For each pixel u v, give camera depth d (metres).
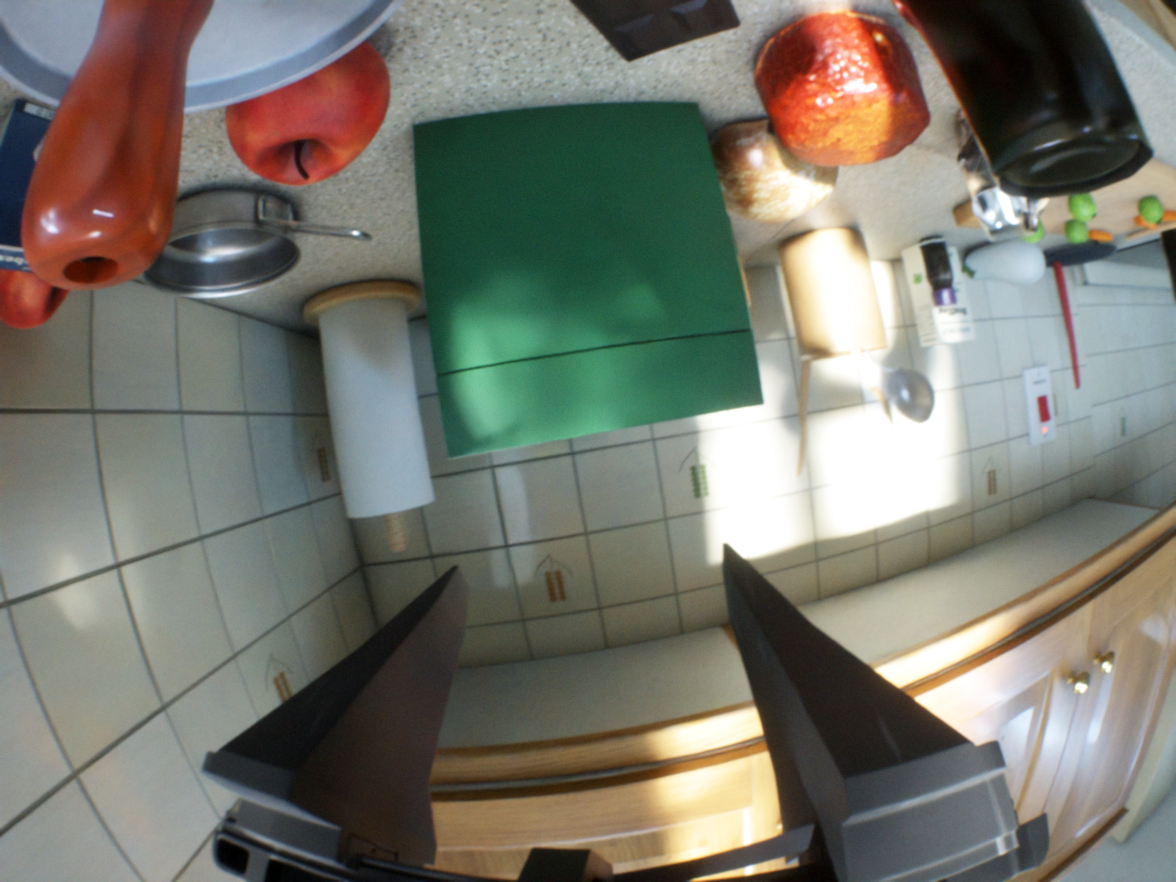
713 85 0.248
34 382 0.177
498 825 0.401
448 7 0.155
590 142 0.257
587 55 0.210
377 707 0.091
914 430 0.734
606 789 0.405
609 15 0.173
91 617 0.204
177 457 0.336
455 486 0.697
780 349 0.715
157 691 0.248
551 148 0.254
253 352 0.481
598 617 0.716
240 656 0.366
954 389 0.737
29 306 0.138
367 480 0.499
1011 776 0.444
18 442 0.161
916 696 0.422
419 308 0.640
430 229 0.245
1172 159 0.219
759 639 0.095
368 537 0.692
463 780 0.419
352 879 0.068
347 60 0.140
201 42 0.078
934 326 0.637
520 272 0.254
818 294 0.561
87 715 0.170
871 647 0.550
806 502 0.727
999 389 0.744
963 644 0.446
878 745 0.059
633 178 0.262
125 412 0.275
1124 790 0.489
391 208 0.341
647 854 0.414
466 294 0.250
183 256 0.282
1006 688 0.431
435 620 0.117
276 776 0.064
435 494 0.695
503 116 0.249
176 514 0.324
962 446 0.742
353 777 0.079
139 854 0.154
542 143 0.253
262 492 0.469
